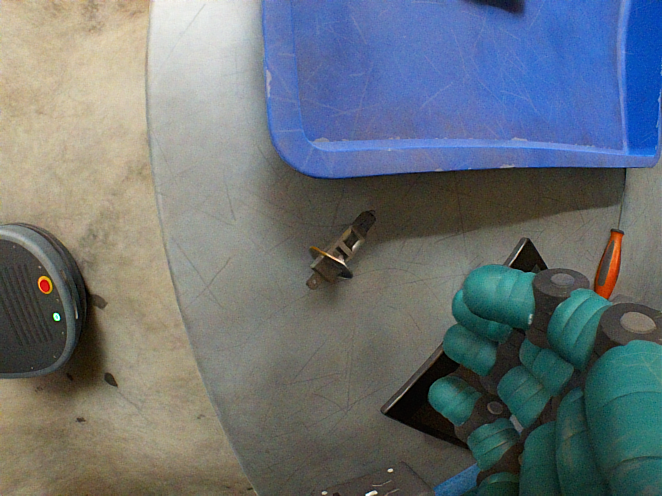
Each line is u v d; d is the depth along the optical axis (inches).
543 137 9.04
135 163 36.95
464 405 3.94
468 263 8.87
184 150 6.36
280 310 7.44
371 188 7.69
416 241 8.25
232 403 7.39
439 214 8.35
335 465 8.65
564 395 2.38
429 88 7.59
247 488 47.88
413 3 7.15
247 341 7.30
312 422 8.13
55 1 29.52
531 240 9.61
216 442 44.86
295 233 7.30
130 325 39.12
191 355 42.17
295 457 8.17
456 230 8.59
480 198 8.71
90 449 38.13
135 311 39.17
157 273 39.58
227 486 46.59
